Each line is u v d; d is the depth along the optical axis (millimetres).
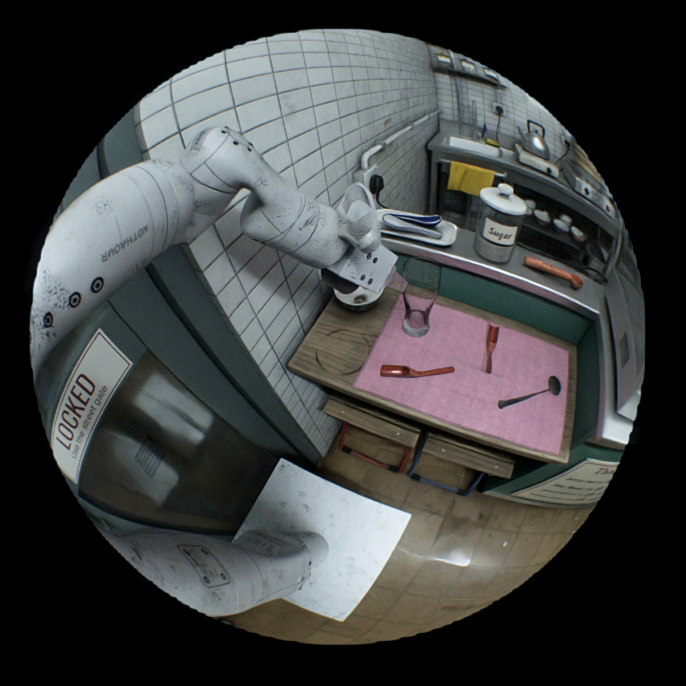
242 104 286
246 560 170
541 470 539
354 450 1209
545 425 458
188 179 143
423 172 1283
